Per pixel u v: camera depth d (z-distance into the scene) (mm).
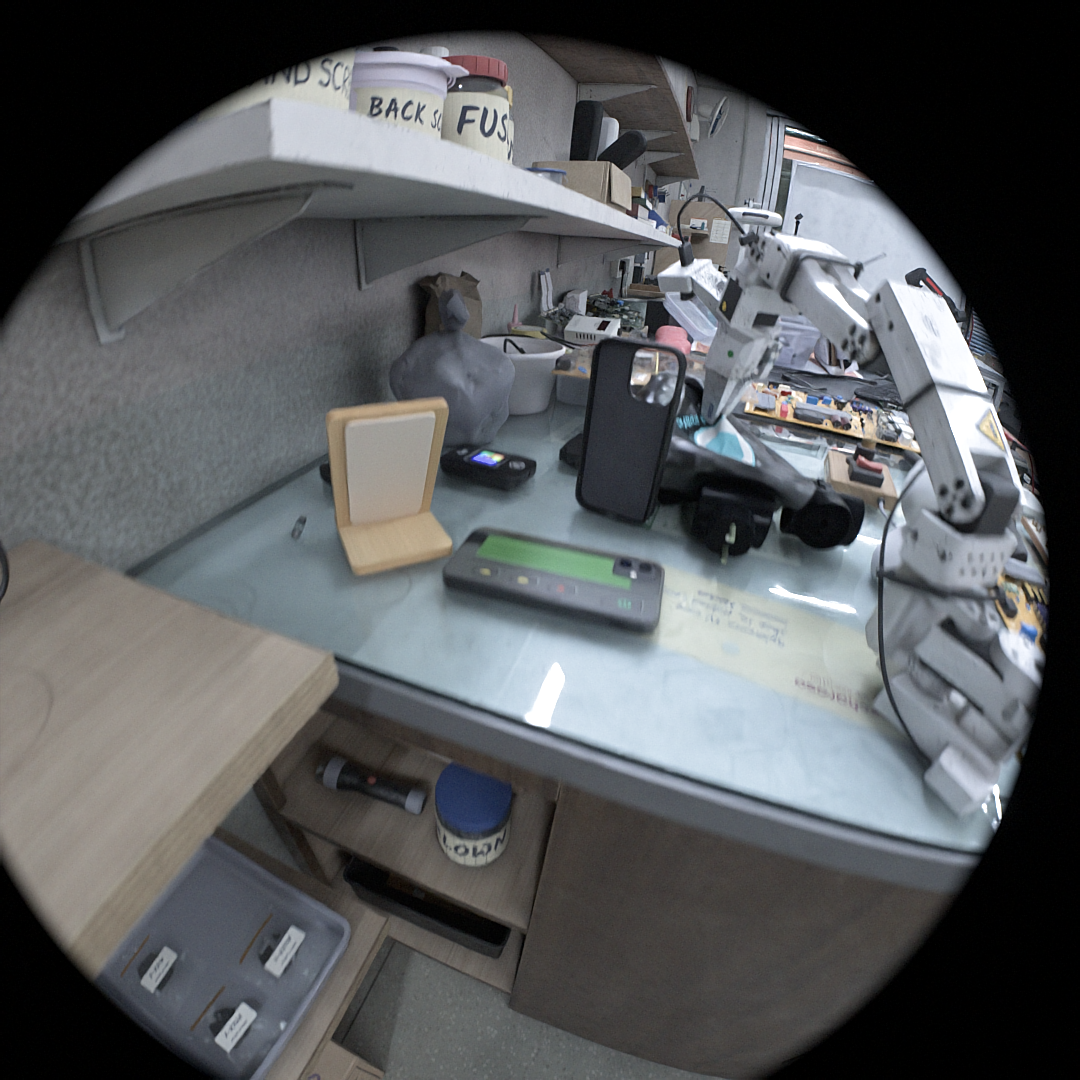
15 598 234
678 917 351
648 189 2017
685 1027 507
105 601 235
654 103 1059
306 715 204
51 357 268
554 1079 657
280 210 211
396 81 226
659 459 394
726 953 359
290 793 597
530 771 311
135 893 133
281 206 209
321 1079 481
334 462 325
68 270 256
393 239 495
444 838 508
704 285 387
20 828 136
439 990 765
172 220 232
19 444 265
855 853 212
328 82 165
